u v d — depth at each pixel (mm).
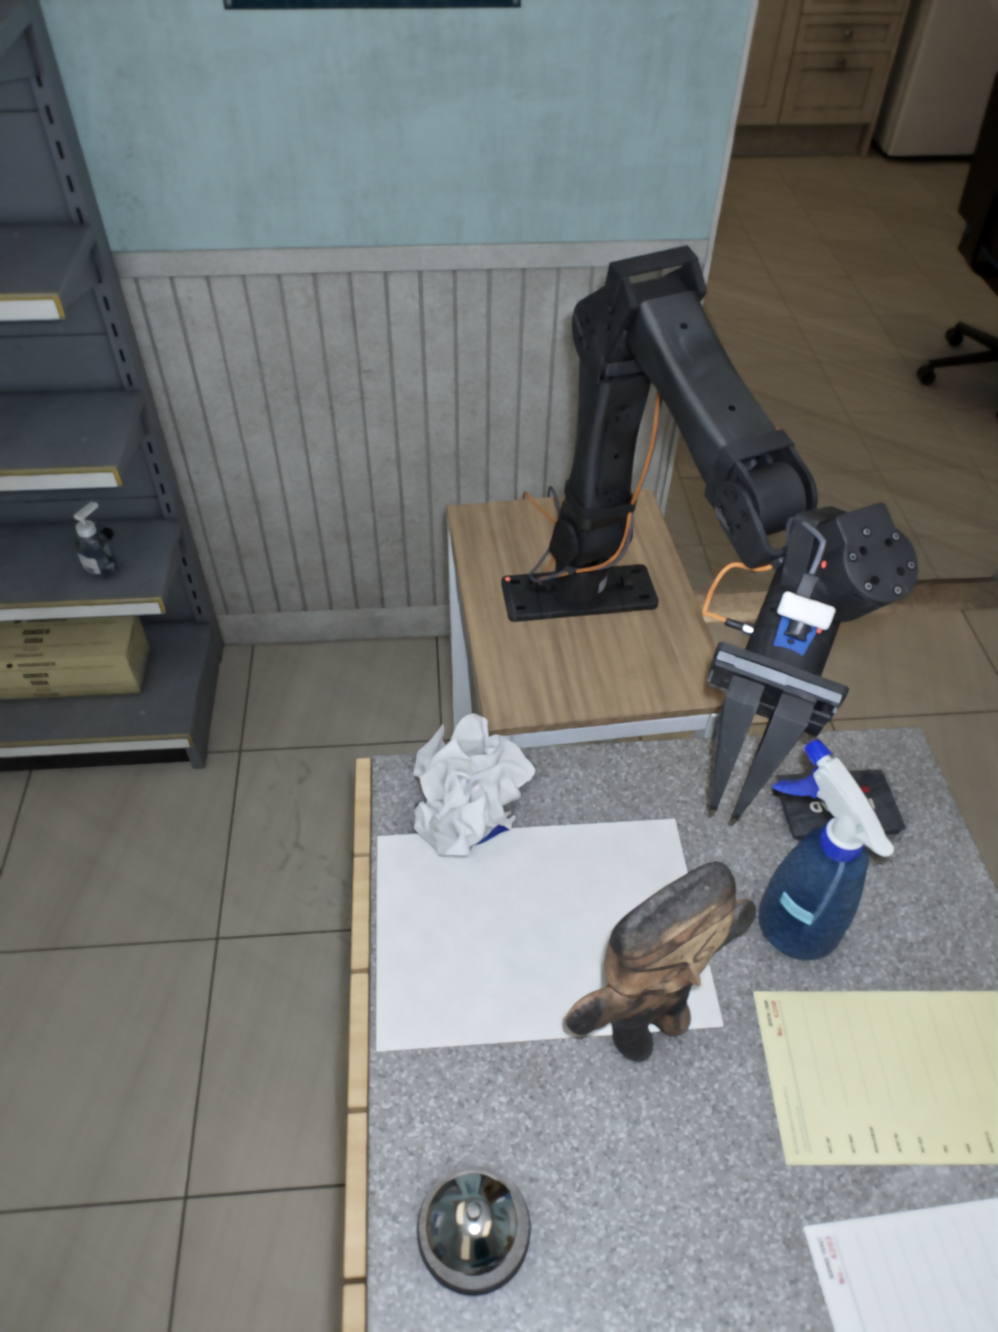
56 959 1862
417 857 938
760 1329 688
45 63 1409
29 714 2082
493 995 847
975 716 2294
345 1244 722
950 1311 696
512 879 924
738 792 994
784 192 4272
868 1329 688
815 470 2927
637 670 1142
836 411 3139
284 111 1533
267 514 2126
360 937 884
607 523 1081
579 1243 722
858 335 3461
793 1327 689
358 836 956
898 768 1017
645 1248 720
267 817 2081
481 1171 720
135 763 2151
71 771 2155
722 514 800
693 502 2817
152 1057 1741
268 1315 1484
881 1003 847
